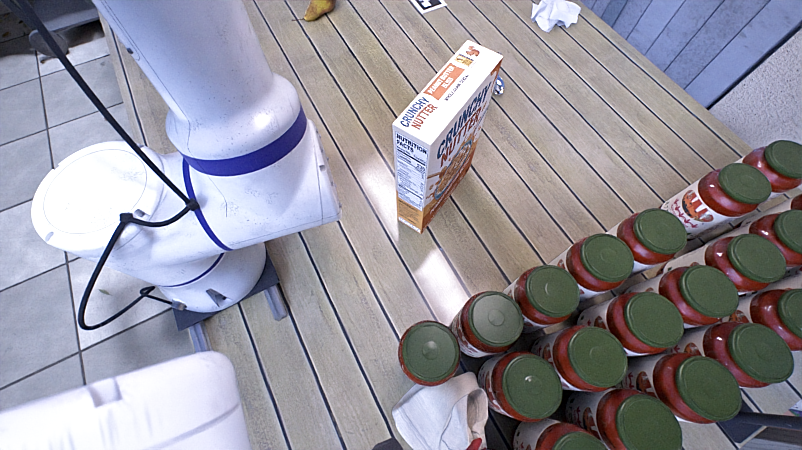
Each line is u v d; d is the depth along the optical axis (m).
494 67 0.505
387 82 0.903
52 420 0.089
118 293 1.396
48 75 1.885
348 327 0.652
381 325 0.653
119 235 0.396
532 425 0.509
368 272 0.695
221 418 0.124
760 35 0.834
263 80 0.367
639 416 0.433
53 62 1.926
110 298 1.388
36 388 1.257
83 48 1.969
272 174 0.409
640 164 0.795
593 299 0.671
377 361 0.628
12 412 0.090
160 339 1.323
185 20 0.284
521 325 0.480
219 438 0.119
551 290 0.498
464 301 0.671
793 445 0.634
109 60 1.929
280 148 0.395
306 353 0.634
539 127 0.840
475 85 0.490
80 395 0.096
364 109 0.866
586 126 0.840
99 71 1.895
